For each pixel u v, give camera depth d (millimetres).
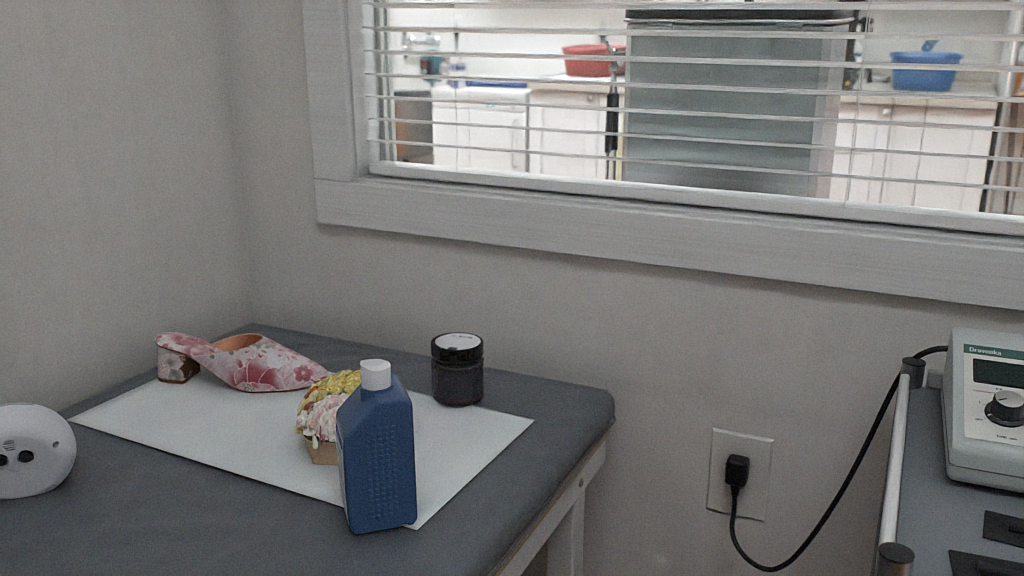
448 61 4331
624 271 1195
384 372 841
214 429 1081
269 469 988
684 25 1243
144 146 1262
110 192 1219
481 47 4481
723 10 1214
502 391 1193
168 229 1323
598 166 3758
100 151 1196
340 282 1416
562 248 1209
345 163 1328
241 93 1393
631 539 1316
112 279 1242
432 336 1368
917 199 3257
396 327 1393
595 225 1178
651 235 1147
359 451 837
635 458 1272
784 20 1182
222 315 1453
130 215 1256
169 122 1297
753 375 1158
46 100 1113
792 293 1104
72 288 1184
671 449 1242
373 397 840
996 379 839
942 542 714
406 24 4629
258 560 833
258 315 1517
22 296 1119
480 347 1128
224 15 1364
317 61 1297
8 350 1111
